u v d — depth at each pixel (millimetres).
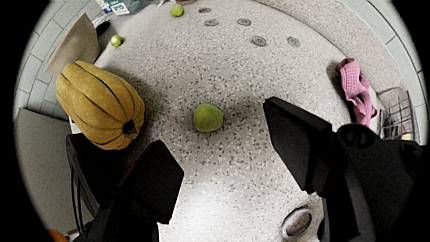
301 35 145
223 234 88
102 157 68
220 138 112
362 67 117
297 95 119
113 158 109
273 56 132
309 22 144
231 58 132
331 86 121
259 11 161
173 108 120
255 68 128
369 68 103
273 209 93
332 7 83
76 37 75
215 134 113
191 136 113
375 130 100
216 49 137
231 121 115
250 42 139
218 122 96
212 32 146
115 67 143
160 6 186
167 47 143
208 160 108
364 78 93
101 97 57
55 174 129
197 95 123
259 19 153
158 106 122
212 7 167
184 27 152
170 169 62
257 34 143
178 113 119
